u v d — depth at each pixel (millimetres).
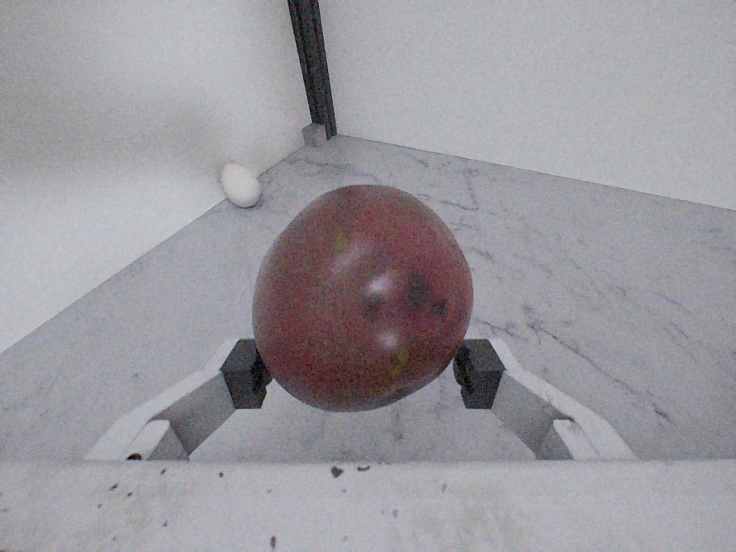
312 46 375
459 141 393
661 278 245
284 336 60
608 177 333
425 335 63
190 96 295
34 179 220
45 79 207
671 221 291
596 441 60
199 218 349
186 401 72
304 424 186
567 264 262
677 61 247
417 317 62
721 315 218
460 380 97
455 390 194
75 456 182
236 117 348
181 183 318
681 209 303
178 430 72
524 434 79
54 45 205
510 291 246
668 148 289
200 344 231
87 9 212
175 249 313
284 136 424
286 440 180
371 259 57
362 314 58
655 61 253
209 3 280
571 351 207
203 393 76
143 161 279
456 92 352
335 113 462
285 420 188
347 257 57
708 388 184
